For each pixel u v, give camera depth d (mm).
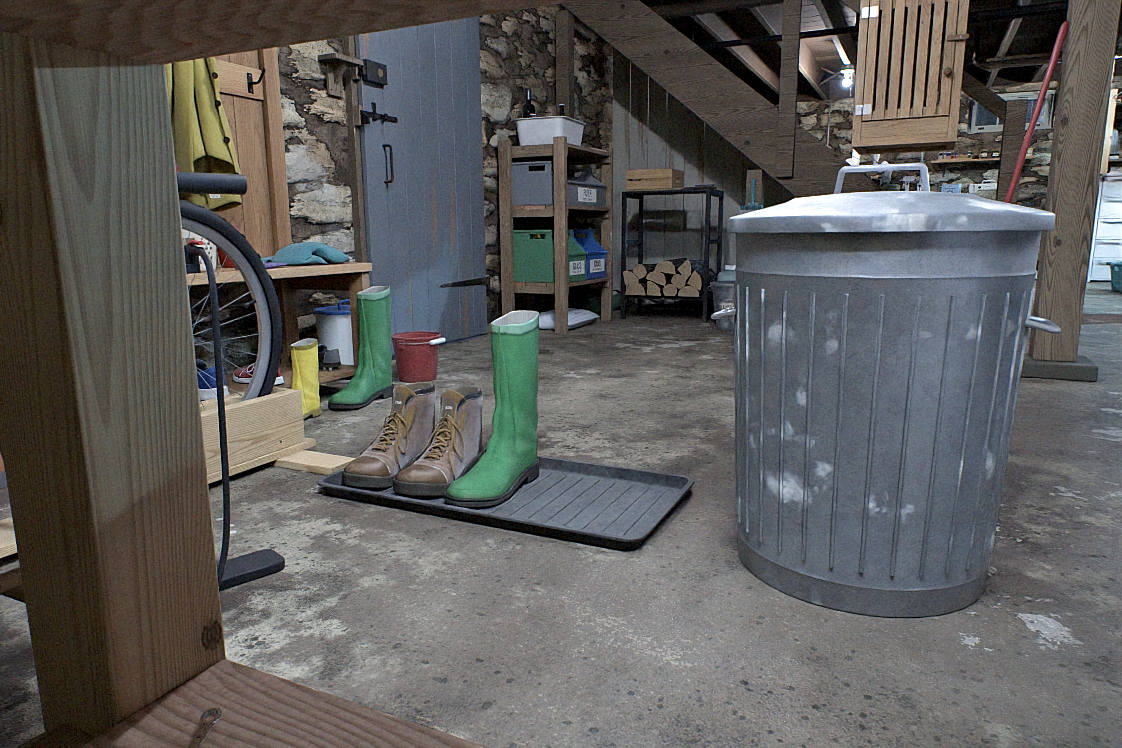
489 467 1588
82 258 454
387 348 2565
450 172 3694
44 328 455
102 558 479
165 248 502
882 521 1066
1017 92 8084
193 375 529
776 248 1082
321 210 2984
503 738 845
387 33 3199
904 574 1080
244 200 2576
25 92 424
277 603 1158
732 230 1172
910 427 1030
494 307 4283
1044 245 2798
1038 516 1477
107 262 468
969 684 938
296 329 2800
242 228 2577
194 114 2203
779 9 5852
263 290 1864
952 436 1035
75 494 472
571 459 1870
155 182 492
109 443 477
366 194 3167
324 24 396
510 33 4194
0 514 1540
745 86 4193
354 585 1214
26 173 436
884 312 1003
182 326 518
